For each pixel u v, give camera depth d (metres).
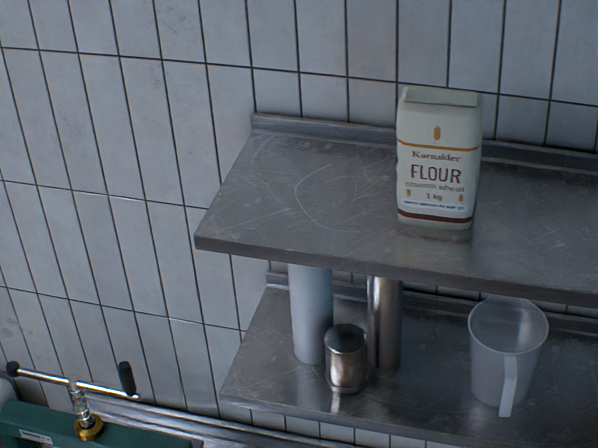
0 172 1.796
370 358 1.580
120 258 1.852
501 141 1.441
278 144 1.501
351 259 1.285
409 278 1.278
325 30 1.404
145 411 2.118
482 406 1.502
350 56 1.421
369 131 1.472
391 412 1.504
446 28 1.346
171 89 1.554
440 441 1.480
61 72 1.594
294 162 1.461
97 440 1.743
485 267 1.255
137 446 1.729
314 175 1.432
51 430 1.765
